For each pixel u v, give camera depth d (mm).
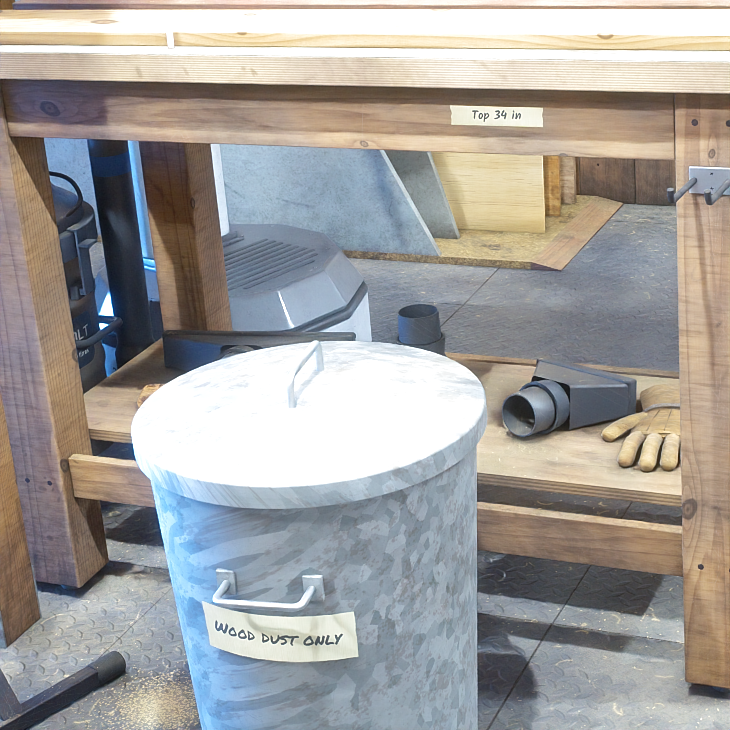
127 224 3036
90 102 2388
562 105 2118
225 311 3081
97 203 3032
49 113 2421
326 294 3295
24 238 2518
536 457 2490
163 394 2146
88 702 2466
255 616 1985
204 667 2093
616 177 4351
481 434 2031
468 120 2174
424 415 2009
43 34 2381
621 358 3457
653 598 2601
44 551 2727
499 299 3819
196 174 2950
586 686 2401
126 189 3017
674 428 2482
